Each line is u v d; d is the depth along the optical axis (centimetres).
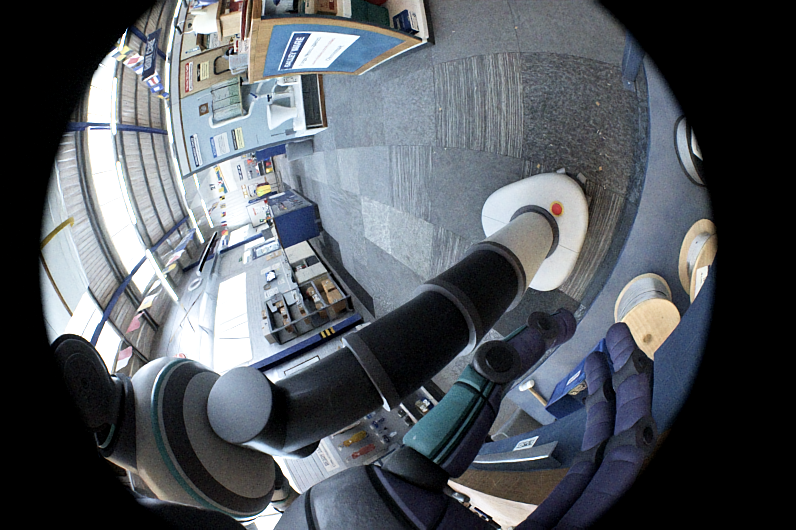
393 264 189.9
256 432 9.9
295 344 323.3
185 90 91.7
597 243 41.9
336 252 355.4
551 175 37.2
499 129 61.3
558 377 51.9
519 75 39.0
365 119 134.6
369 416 216.0
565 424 11.6
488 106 59.2
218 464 6.6
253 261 614.8
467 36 41.9
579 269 51.8
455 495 17.8
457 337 21.8
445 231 116.8
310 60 63.4
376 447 181.7
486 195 82.9
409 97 91.0
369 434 198.7
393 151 126.0
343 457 168.6
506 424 79.9
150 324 293.2
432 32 51.0
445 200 107.0
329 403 15.7
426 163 106.7
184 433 6.2
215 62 93.4
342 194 232.3
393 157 128.8
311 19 28.6
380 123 123.0
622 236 30.7
